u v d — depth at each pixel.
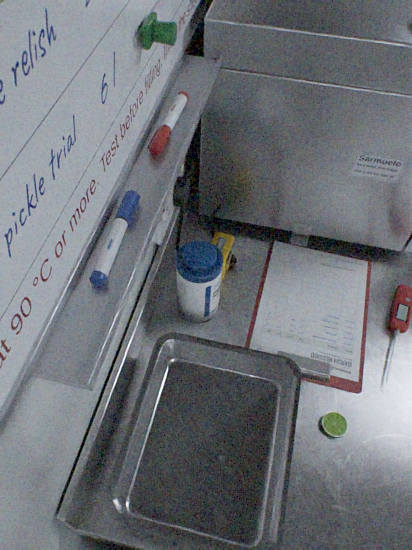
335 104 0.800
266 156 0.920
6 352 0.398
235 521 0.738
